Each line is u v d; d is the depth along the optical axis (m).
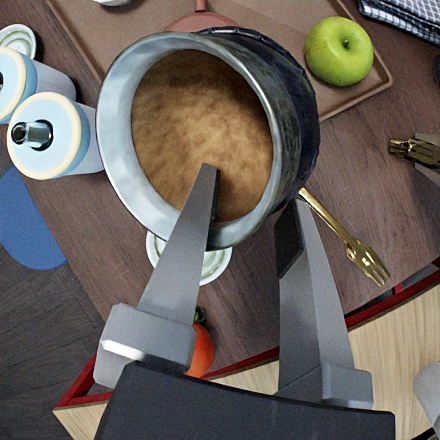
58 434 1.610
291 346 0.088
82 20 0.323
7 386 1.611
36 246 0.768
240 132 0.161
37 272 1.332
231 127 0.162
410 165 0.270
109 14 0.314
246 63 0.078
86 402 0.703
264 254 0.345
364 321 0.478
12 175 0.737
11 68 0.240
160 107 0.148
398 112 0.259
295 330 0.090
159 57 0.107
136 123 0.141
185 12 0.293
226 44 0.082
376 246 0.305
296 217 0.115
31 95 0.260
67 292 1.314
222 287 0.367
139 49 0.097
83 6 0.318
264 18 0.273
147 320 0.066
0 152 1.240
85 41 0.330
